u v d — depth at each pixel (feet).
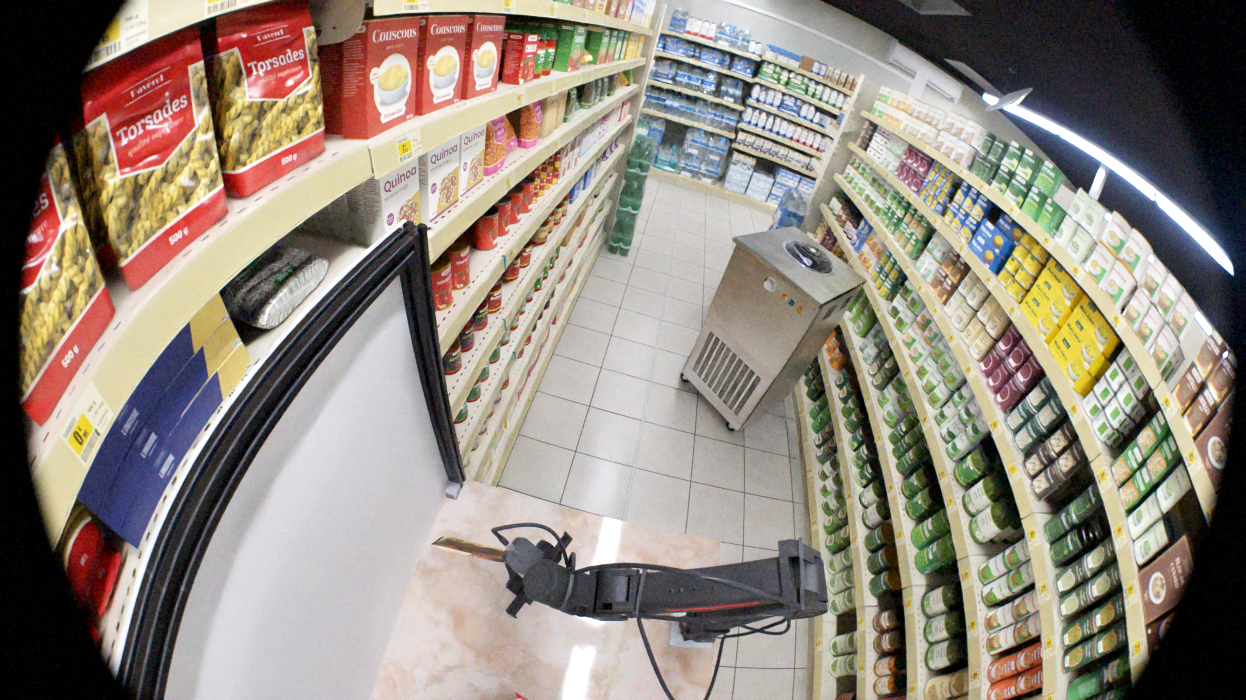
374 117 1.371
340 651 1.213
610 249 10.886
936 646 2.629
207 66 0.623
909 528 3.908
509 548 1.710
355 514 1.400
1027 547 2.098
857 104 7.500
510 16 4.097
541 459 6.216
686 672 2.069
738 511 6.237
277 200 0.934
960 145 4.156
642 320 9.200
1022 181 2.968
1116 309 1.559
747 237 5.783
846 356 6.992
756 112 13.711
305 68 0.887
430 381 1.865
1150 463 0.947
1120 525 1.057
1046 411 2.386
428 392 1.938
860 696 3.082
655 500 6.121
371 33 1.081
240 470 0.641
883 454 4.789
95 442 0.298
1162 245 4.131
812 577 1.404
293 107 0.914
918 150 5.330
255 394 0.741
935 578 3.413
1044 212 2.615
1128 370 1.420
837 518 5.498
